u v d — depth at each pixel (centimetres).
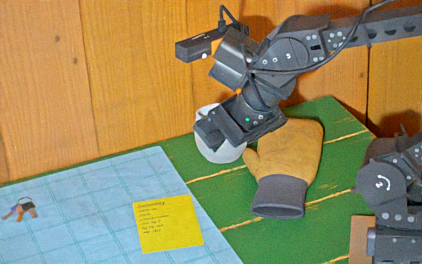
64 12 162.5
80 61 168.4
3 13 158.0
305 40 130.9
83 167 174.6
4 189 169.9
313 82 191.5
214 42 145.2
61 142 175.0
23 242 156.9
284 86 135.4
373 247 143.6
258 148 171.2
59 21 162.9
